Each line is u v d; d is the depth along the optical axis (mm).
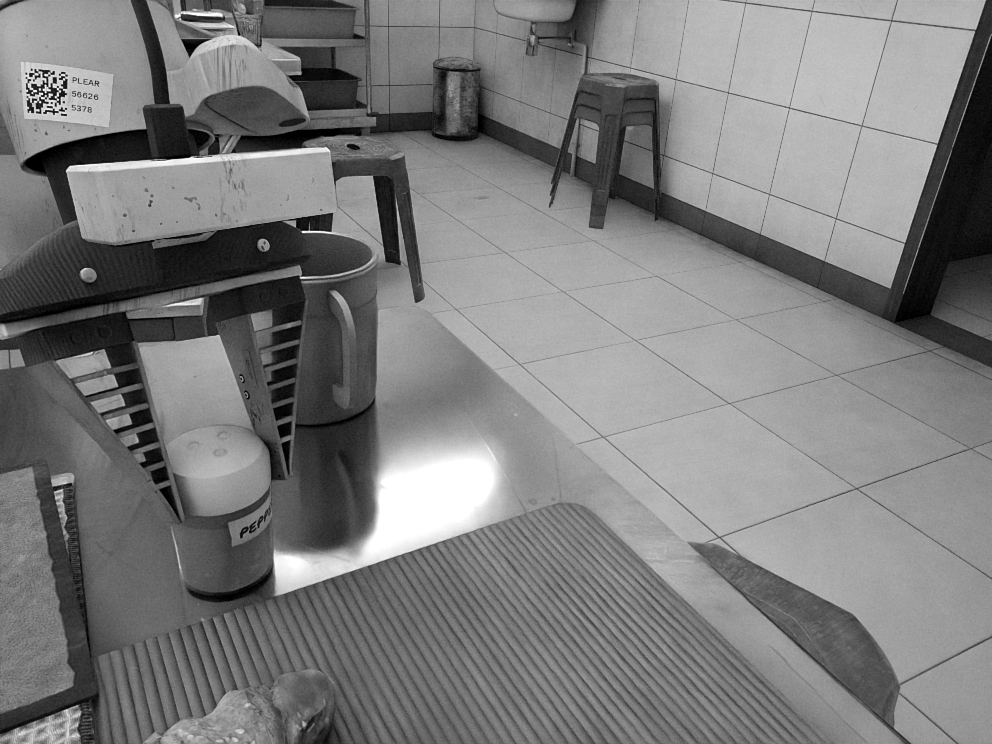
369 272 481
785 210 2916
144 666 333
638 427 1964
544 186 3839
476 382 567
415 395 546
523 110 4338
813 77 2716
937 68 2352
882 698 726
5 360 2065
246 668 335
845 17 2576
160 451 332
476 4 4568
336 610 365
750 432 1972
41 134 305
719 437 1943
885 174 2550
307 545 408
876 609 1463
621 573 398
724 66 3045
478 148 4443
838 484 1800
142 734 306
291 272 385
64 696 311
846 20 2575
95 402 515
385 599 373
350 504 438
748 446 1915
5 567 373
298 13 3700
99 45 303
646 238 3242
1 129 912
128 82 307
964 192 2480
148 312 933
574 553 408
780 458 1878
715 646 360
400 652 346
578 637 360
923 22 2365
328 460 473
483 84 4665
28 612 351
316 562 397
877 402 2145
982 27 2228
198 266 334
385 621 361
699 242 3236
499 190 3734
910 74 2424
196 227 282
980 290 2929
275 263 361
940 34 2329
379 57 4451
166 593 374
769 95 2887
